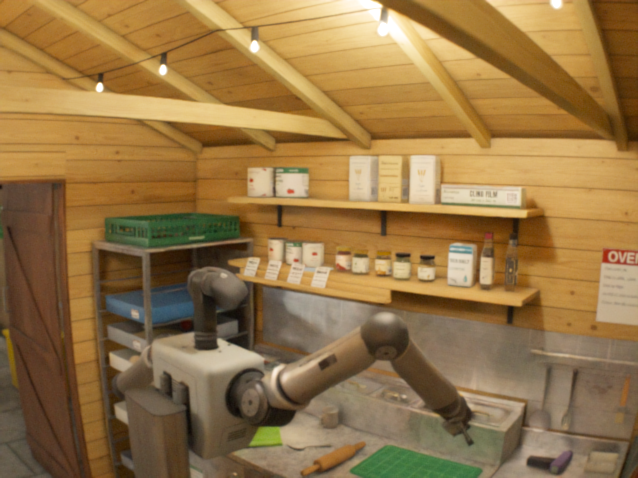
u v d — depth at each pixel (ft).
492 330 7.337
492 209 6.414
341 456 6.674
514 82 5.835
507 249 7.171
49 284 9.027
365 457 6.890
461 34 2.102
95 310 9.168
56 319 8.942
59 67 8.206
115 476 9.432
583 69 5.107
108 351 9.530
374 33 5.704
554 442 6.626
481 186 6.881
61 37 7.335
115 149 9.435
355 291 7.668
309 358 3.889
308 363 3.855
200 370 4.199
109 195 9.411
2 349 18.955
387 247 8.352
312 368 3.812
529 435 6.869
